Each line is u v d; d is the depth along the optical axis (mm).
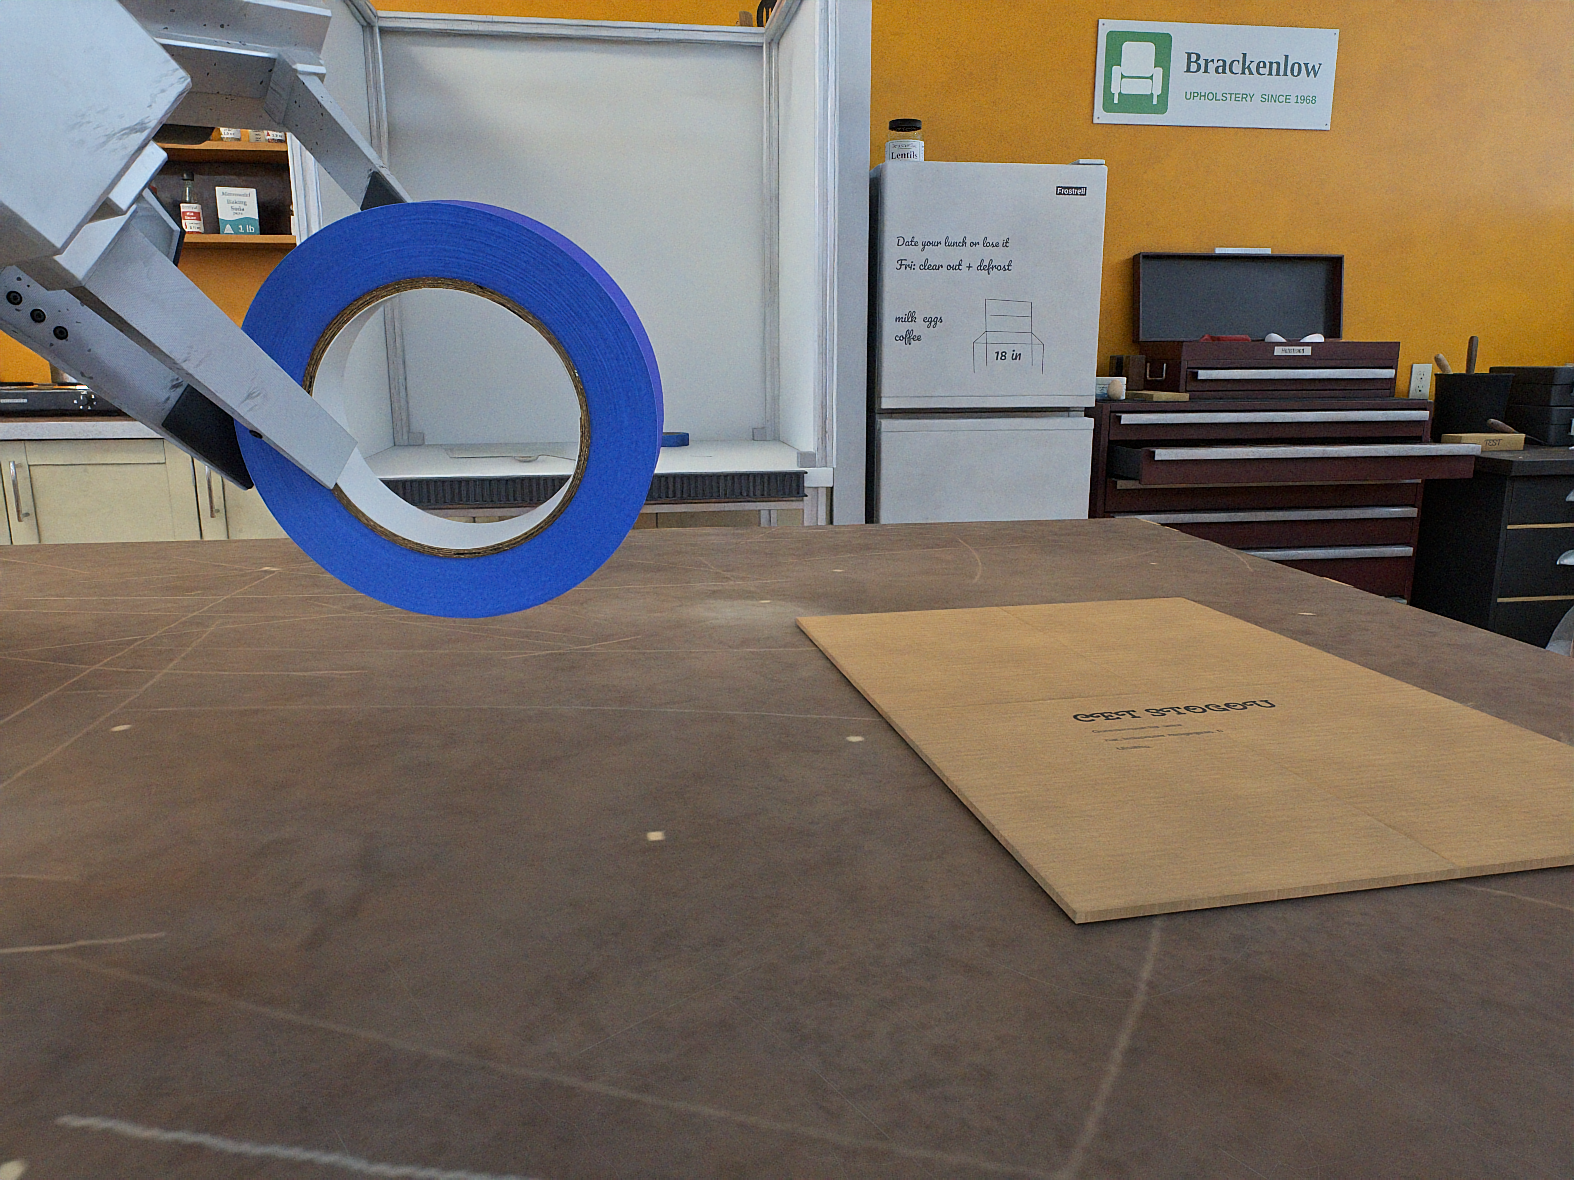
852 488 2682
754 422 2524
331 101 397
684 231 2414
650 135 2362
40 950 347
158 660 675
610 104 2337
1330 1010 314
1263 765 487
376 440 2207
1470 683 623
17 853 414
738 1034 303
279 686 622
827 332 1864
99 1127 267
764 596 849
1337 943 349
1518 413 3338
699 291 2445
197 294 277
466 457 2100
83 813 450
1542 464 2851
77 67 213
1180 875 384
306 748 524
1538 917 365
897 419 2673
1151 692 591
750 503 1913
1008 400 2662
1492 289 3482
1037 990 324
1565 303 3528
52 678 638
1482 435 3074
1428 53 3295
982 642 694
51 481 2443
